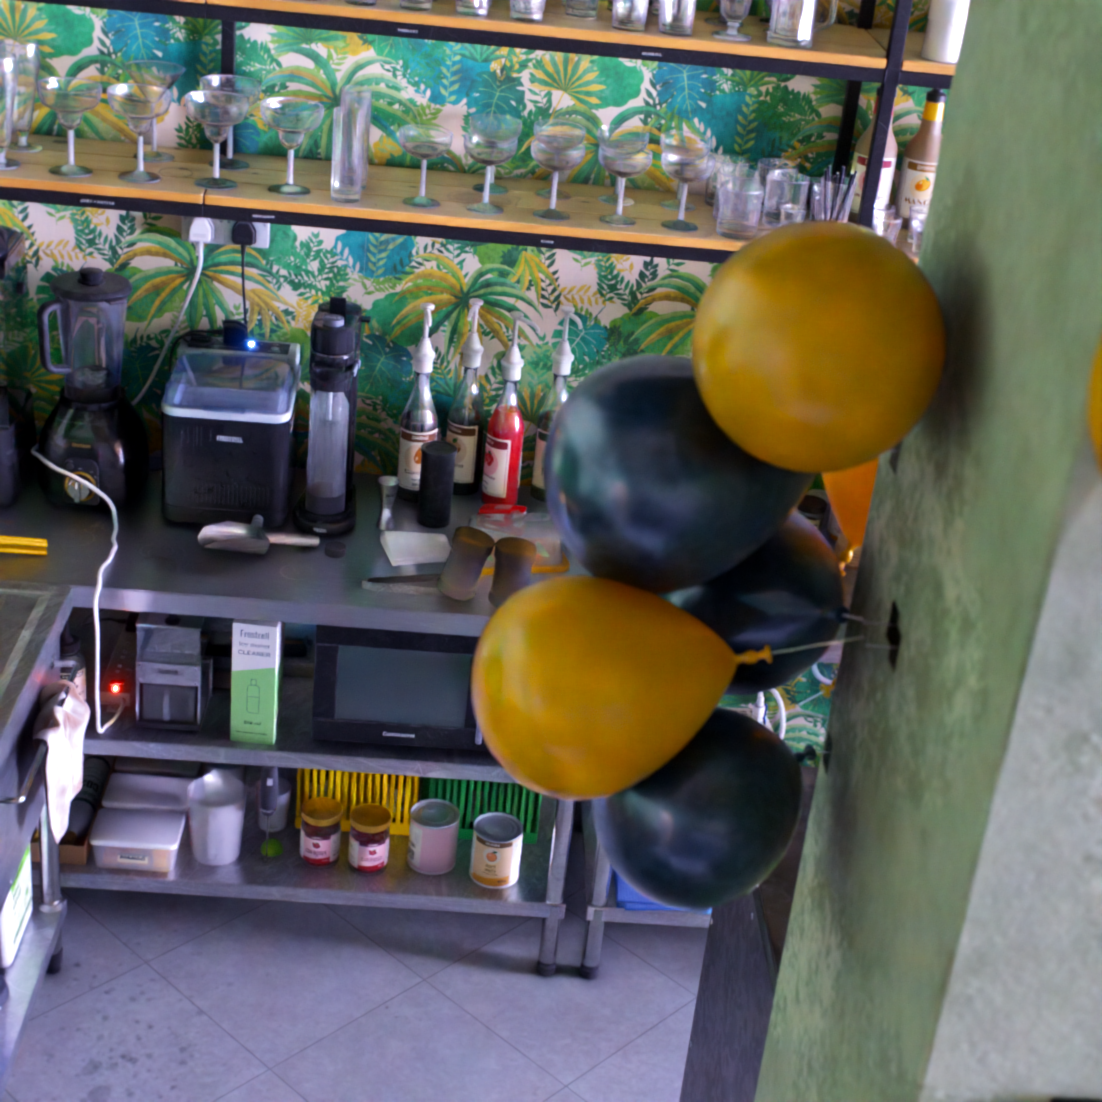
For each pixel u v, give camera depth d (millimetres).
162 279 3669
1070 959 1276
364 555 3501
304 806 3651
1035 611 1152
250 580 3363
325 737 3493
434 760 3496
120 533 3483
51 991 3549
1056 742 1195
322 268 3666
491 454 3696
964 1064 1317
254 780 3934
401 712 3481
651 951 3841
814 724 4179
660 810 1515
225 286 3678
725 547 1443
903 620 1463
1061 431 1124
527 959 3777
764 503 1445
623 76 3508
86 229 3619
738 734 1551
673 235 3320
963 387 1345
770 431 1316
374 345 3742
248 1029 3507
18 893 3360
